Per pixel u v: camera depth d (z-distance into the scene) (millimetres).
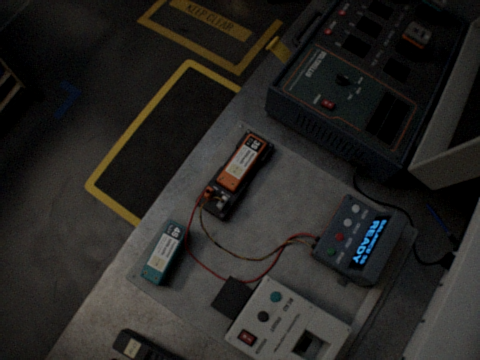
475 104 794
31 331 1587
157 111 1947
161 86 1997
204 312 808
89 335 789
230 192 861
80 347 779
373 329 819
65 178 1823
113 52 2057
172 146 1892
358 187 921
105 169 1842
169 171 1852
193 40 2095
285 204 888
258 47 2095
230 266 841
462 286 316
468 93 860
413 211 907
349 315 816
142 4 2171
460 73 869
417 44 842
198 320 802
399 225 772
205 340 800
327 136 876
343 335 717
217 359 789
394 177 932
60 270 1685
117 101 1962
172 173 1850
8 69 1597
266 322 720
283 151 928
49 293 1649
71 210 1776
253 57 2073
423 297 844
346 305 823
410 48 870
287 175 910
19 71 1666
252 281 828
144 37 2093
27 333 1582
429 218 904
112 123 1922
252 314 724
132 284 830
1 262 1676
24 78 1725
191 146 1894
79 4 2167
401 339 813
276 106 897
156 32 2106
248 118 964
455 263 334
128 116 1937
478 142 575
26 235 1726
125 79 2004
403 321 826
